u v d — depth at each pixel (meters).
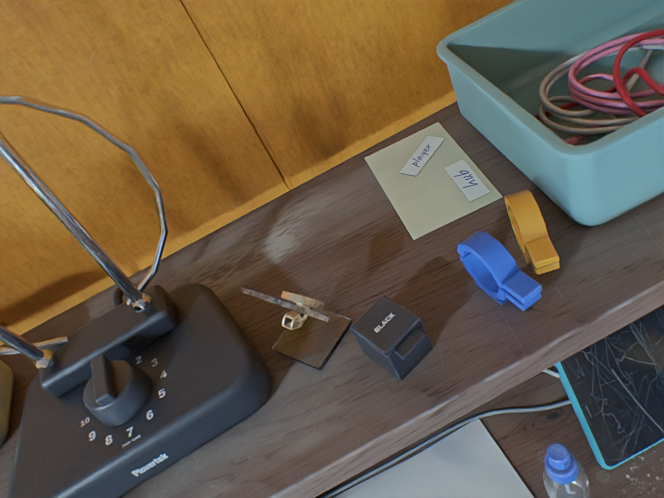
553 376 0.573
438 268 0.345
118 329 0.336
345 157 0.490
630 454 0.487
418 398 0.292
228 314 0.344
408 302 0.336
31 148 0.402
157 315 0.334
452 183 0.390
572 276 0.310
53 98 0.388
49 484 0.298
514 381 0.295
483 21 0.401
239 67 0.418
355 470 0.293
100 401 0.295
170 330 0.344
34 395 0.347
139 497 0.310
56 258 0.455
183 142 0.436
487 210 0.363
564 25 0.421
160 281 0.429
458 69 0.372
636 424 0.480
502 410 0.564
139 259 0.480
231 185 0.469
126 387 0.303
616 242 0.315
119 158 0.426
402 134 0.448
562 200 0.328
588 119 0.383
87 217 0.444
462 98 0.408
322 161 0.485
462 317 0.316
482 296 0.321
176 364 0.324
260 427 0.313
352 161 0.447
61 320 0.438
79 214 0.441
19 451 0.320
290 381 0.327
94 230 0.452
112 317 0.345
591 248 0.317
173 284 0.421
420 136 0.438
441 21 0.449
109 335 0.335
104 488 0.298
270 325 0.361
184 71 0.407
